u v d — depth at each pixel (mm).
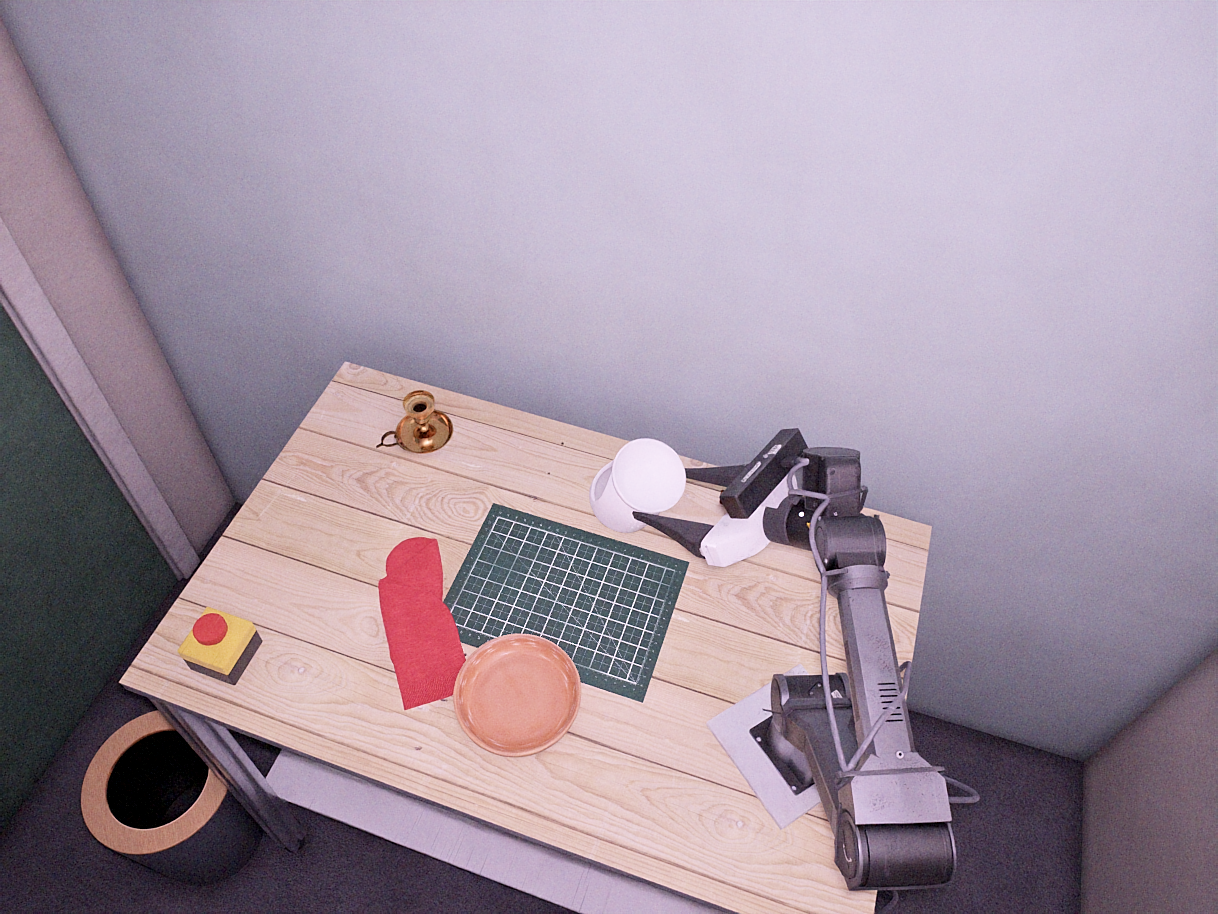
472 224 1363
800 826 1108
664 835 1098
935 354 1270
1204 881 1387
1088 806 1867
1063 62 937
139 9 1259
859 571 869
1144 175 996
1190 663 1593
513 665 1215
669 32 1048
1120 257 1076
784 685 1047
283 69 1259
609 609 1279
